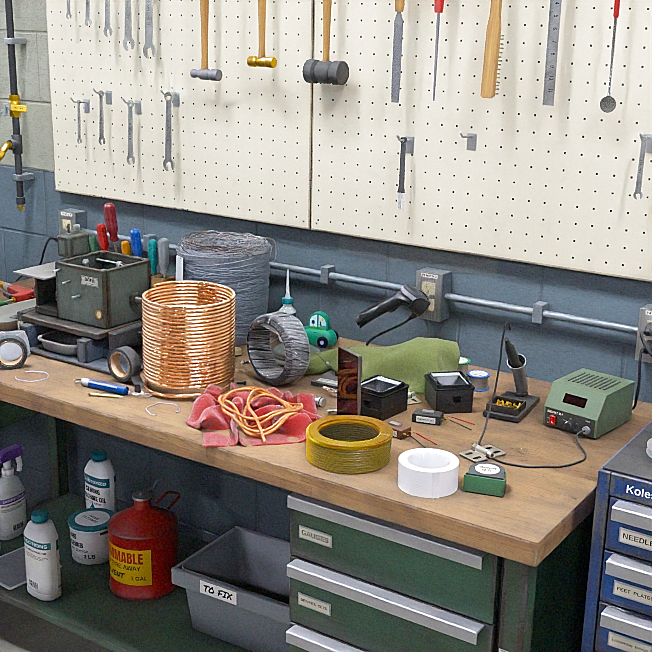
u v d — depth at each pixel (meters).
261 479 2.044
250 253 2.646
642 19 2.183
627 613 1.808
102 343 2.563
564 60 2.291
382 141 2.583
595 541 1.816
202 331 2.284
